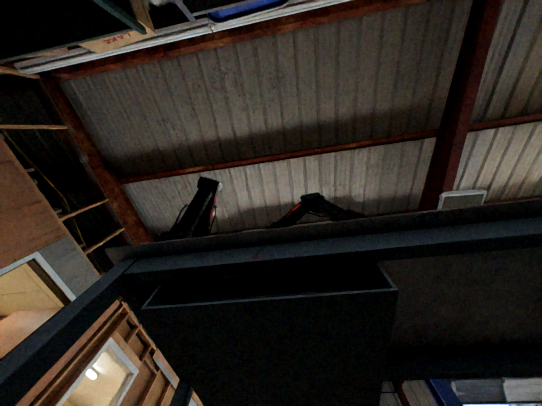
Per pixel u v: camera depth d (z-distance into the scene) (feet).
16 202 6.745
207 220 2.754
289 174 11.599
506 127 9.878
